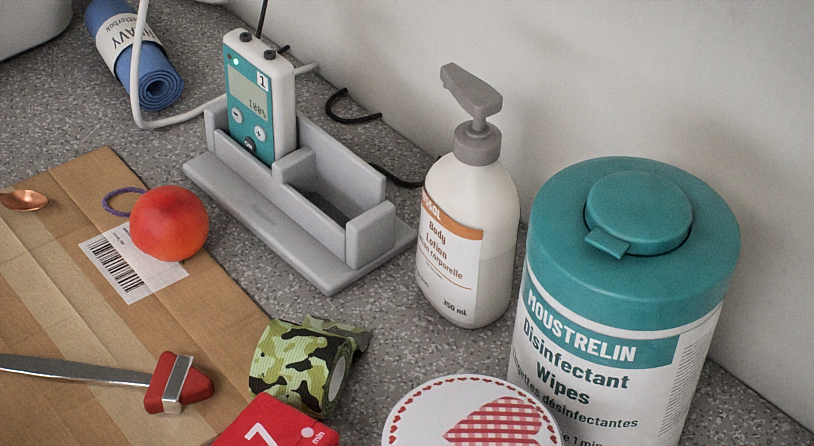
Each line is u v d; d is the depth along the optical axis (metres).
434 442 0.680
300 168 0.940
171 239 0.894
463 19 0.914
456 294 0.864
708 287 0.666
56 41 1.120
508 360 0.873
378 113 1.054
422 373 0.862
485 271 0.846
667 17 0.764
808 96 0.711
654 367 0.698
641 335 0.678
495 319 0.890
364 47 1.028
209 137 0.989
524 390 0.713
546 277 0.687
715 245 0.683
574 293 0.673
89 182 0.982
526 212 0.966
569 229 0.688
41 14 1.084
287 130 0.930
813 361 0.807
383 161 1.019
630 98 0.821
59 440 0.806
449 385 0.711
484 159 0.801
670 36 0.769
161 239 0.893
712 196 0.713
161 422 0.819
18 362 0.843
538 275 0.695
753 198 0.780
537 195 0.712
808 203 0.748
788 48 0.706
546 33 0.853
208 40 1.129
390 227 0.911
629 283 0.661
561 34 0.842
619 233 0.671
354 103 1.072
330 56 1.073
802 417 0.839
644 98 0.811
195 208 0.904
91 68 1.094
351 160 0.908
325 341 0.802
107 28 1.063
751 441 0.830
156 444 0.807
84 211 0.959
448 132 0.994
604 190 0.693
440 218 0.835
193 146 1.024
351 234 0.888
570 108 0.871
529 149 0.927
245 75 0.918
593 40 0.822
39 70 1.089
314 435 0.748
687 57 0.767
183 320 0.883
